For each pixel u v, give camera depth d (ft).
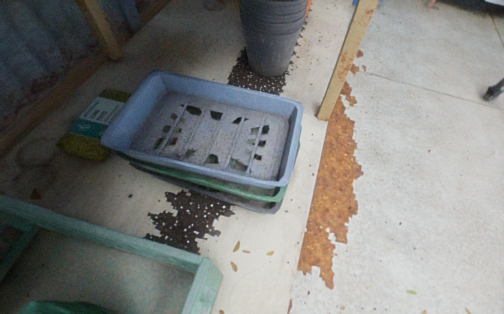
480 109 3.838
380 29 4.785
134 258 1.612
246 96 1.872
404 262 2.452
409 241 2.574
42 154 1.955
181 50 2.815
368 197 2.800
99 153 1.895
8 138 2.245
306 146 2.286
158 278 1.567
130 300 1.488
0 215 1.375
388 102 3.690
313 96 2.649
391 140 3.295
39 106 2.438
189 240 1.732
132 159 1.642
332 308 2.169
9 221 1.434
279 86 2.670
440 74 4.215
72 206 1.769
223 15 3.288
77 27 2.649
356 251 2.460
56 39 2.458
